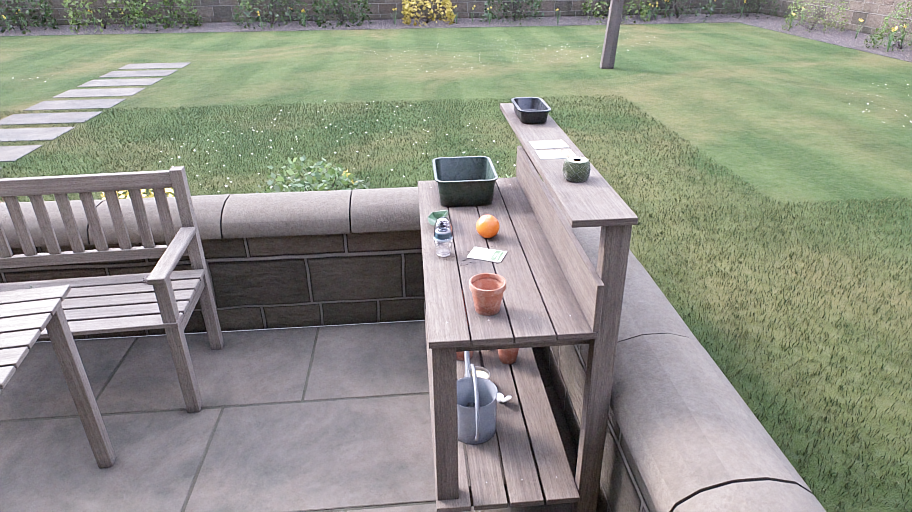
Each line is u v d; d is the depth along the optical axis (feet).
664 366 5.694
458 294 5.797
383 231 9.435
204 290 9.136
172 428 8.063
